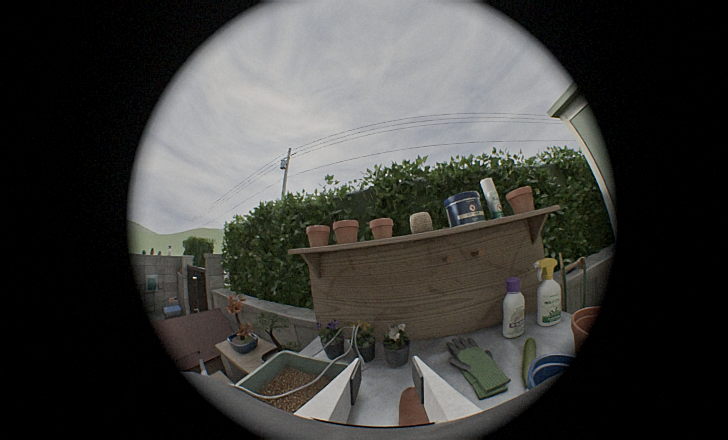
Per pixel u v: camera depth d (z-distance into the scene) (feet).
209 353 1.271
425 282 1.573
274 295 2.635
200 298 3.482
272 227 3.050
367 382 0.841
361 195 2.787
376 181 2.703
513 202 1.286
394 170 2.503
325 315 1.775
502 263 1.354
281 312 2.114
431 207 2.344
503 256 1.367
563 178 1.670
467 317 1.336
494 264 1.385
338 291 1.805
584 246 1.279
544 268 0.930
